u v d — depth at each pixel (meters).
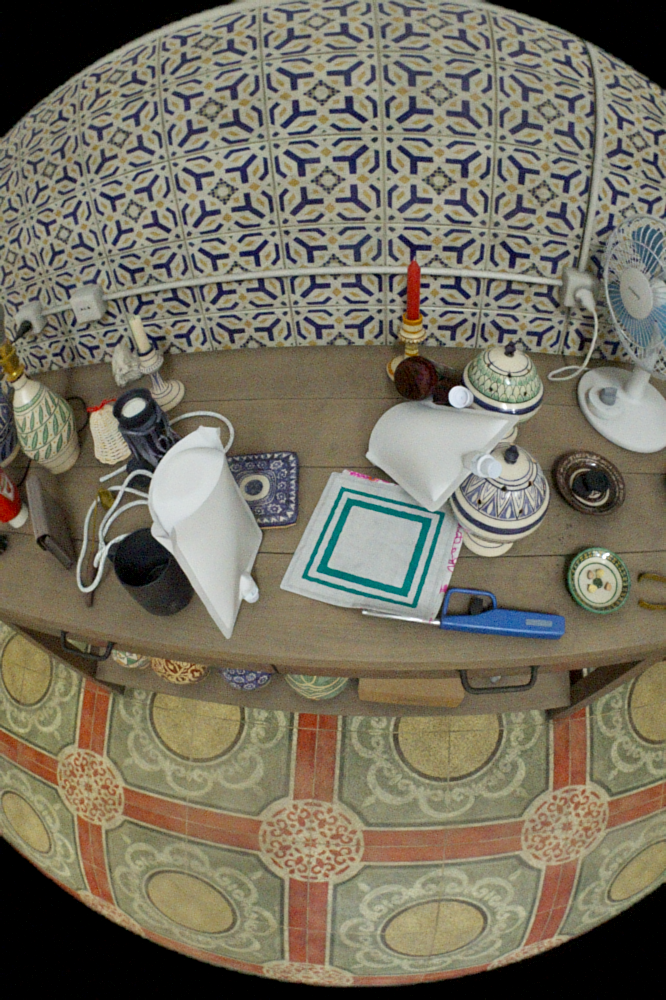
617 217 0.632
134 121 0.508
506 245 0.725
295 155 0.609
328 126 0.565
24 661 1.368
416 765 1.210
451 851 1.030
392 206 0.685
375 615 0.597
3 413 0.724
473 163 0.604
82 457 0.790
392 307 0.853
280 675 1.195
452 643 0.584
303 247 0.755
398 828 1.092
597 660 0.665
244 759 1.228
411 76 0.477
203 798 1.143
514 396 0.657
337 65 0.463
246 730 1.284
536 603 0.607
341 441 0.779
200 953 0.659
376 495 0.715
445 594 0.624
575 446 0.758
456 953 0.729
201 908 0.869
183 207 0.676
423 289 0.816
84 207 0.639
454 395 0.661
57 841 0.917
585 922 0.679
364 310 0.861
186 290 0.822
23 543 0.684
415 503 0.704
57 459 0.730
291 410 0.824
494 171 0.613
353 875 0.996
